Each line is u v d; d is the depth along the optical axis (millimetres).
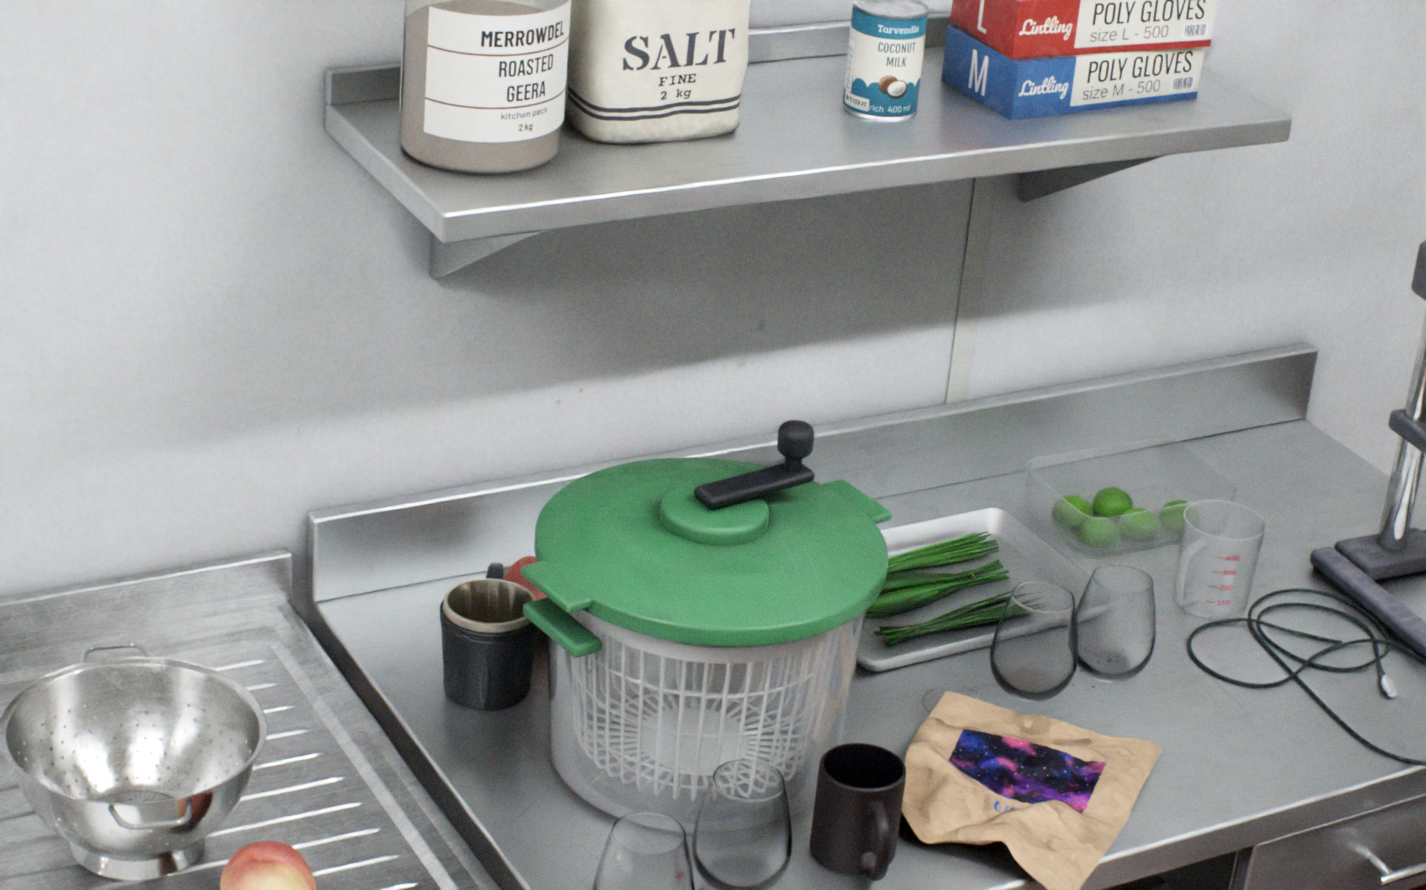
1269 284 3303
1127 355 3237
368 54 2574
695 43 2506
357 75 2562
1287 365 3345
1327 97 3213
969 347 3105
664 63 2499
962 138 2623
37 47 2406
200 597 2730
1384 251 3379
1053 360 3181
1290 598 2974
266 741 2565
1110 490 3114
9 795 2442
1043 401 3168
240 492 2719
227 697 2426
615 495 2513
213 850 2398
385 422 2768
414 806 2479
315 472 2753
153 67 2471
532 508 2875
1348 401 3468
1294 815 2606
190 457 2673
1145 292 3206
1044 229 3085
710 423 2974
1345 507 3187
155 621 2716
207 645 2710
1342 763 2672
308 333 2678
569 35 2528
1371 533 3132
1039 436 3189
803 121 2628
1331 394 3446
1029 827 2497
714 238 2867
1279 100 3177
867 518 2543
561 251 2781
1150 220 3159
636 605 2359
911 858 2469
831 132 2606
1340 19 3168
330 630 2755
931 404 3118
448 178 2416
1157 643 2861
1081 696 2752
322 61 2554
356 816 2467
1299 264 3314
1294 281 3322
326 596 2796
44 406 2568
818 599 2391
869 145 2582
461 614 2664
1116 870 2507
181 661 2446
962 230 3027
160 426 2641
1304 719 2743
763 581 2394
